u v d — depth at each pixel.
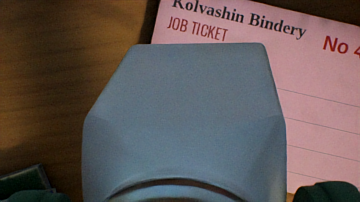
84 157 0.104
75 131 0.287
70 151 0.289
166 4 0.266
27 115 0.286
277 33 0.268
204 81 0.121
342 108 0.274
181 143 0.095
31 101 0.284
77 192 0.292
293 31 0.268
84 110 0.285
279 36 0.268
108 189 0.096
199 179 0.086
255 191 0.094
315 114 0.275
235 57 0.138
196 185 0.084
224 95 0.112
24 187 0.284
